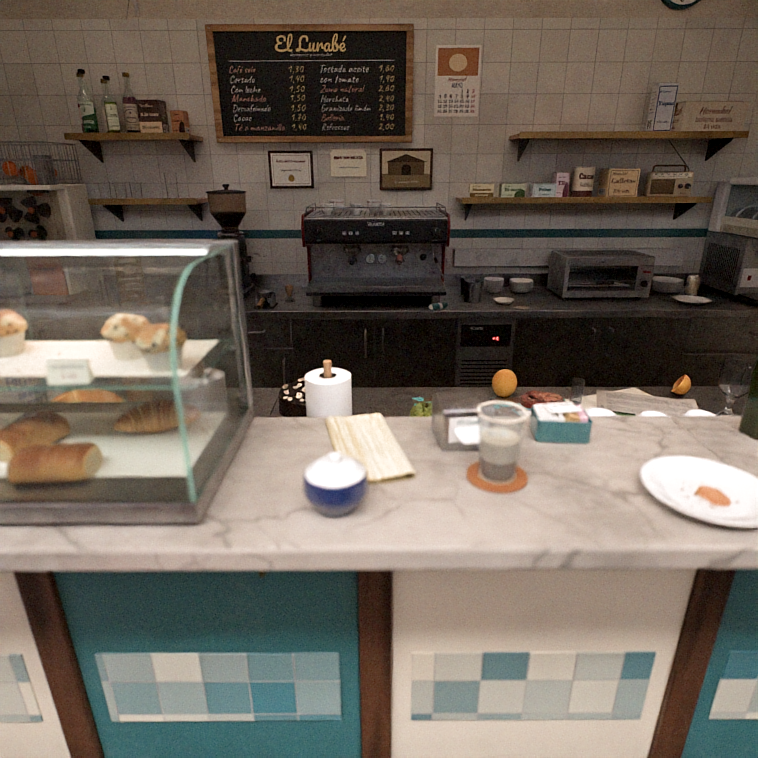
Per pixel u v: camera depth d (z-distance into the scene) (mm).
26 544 726
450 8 2747
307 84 2844
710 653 999
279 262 3203
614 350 2794
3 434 854
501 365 2823
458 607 973
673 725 1068
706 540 730
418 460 934
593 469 905
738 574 947
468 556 720
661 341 2777
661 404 1594
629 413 1535
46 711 1067
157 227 3128
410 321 2736
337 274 2923
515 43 2797
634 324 2744
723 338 2772
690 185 2885
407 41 2766
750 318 2733
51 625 971
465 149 2980
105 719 1075
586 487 853
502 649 1010
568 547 719
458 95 2881
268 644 1004
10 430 863
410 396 1659
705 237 3155
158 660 1013
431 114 2917
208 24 2737
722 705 1059
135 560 721
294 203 3082
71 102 2892
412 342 2776
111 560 721
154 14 2754
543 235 3146
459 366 2824
